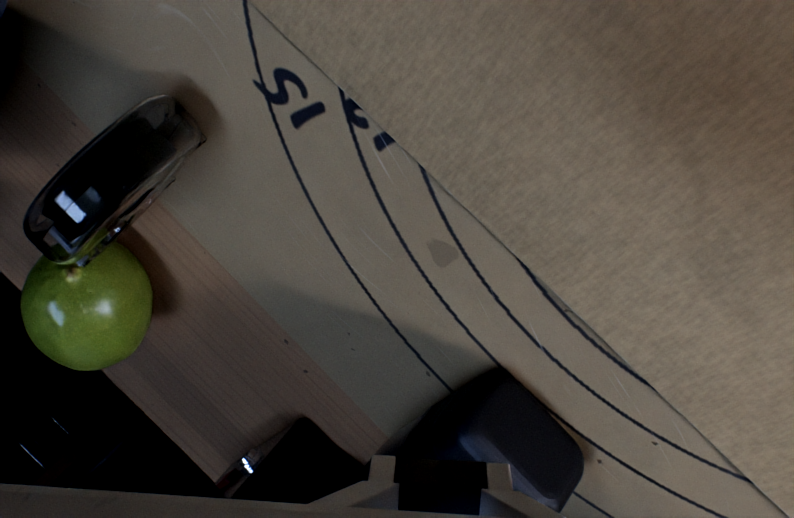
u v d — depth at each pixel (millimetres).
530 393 459
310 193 460
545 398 456
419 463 243
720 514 438
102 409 2963
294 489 559
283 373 565
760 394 379
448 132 386
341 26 384
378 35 377
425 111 386
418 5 358
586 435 456
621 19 319
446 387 491
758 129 316
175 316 593
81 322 535
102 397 3009
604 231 374
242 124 457
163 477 1862
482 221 404
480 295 438
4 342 2947
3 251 665
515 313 433
